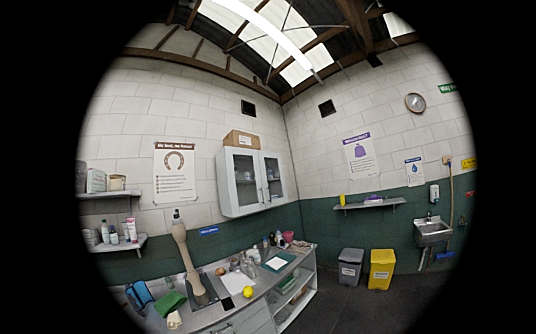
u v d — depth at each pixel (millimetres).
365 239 1282
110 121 335
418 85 566
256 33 1104
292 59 1424
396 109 897
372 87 1054
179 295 412
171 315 239
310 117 1840
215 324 308
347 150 1469
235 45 1297
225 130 1277
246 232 1257
